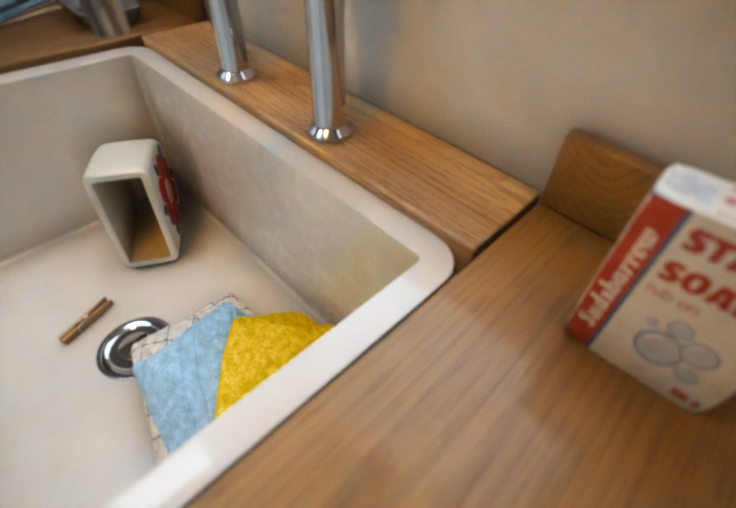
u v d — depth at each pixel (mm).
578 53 308
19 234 599
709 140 278
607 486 216
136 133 643
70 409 465
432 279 320
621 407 246
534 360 265
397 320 293
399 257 360
